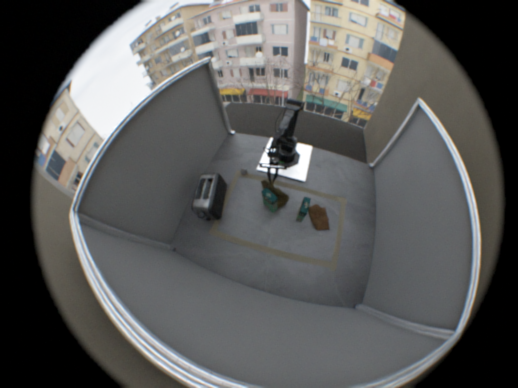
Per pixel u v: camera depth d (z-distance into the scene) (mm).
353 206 892
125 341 89
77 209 187
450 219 226
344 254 773
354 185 955
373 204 887
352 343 220
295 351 197
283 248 815
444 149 260
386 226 696
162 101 473
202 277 579
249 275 760
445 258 205
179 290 336
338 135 2153
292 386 83
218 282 607
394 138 671
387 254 603
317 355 180
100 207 318
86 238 181
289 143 928
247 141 1167
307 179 989
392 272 503
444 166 273
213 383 57
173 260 616
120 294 141
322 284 714
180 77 467
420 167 448
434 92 336
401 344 129
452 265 157
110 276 162
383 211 769
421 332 126
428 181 386
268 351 187
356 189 941
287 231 854
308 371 123
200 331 190
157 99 439
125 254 323
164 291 279
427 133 364
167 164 678
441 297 144
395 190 671
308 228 854
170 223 815
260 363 142
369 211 869
